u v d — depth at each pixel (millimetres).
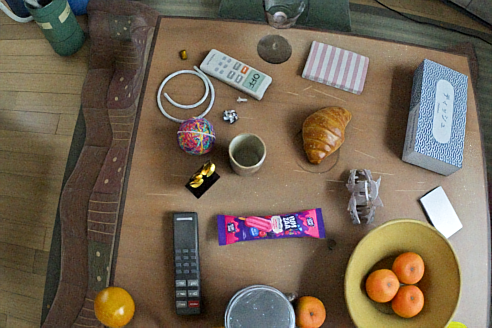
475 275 706
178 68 831
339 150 781
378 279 653
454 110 749
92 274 1041
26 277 1050
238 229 702
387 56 854
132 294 690
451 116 744
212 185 755
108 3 1319
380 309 683
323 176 765
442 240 660
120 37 1274
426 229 669
